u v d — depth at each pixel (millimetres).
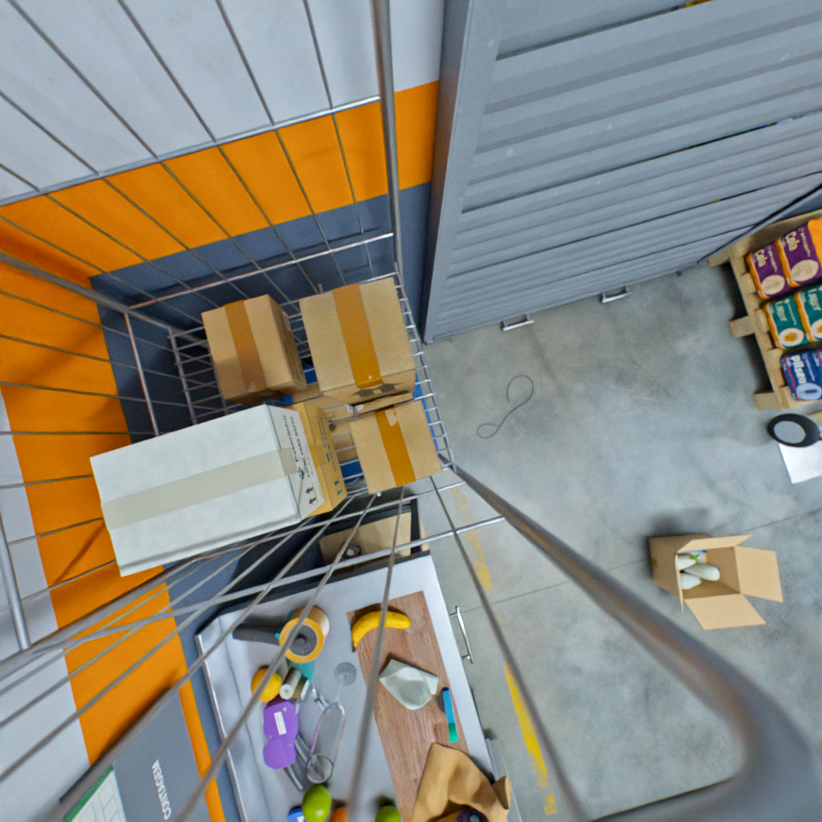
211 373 1055
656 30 477
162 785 528
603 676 1626
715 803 90
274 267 708
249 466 485
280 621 762
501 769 1407
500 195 744
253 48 399
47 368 559
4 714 396
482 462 1670
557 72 495
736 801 89
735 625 1379
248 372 687
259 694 203
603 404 1679
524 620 1638
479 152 610
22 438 495
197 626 716
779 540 1648
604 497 1660
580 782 1606
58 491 522
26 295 559
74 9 330
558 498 1661
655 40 489
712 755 1609
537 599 1642
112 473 486
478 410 1680
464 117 487
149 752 523
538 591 1643
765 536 1649
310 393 1499
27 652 391
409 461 668
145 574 629
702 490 1660
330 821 713
